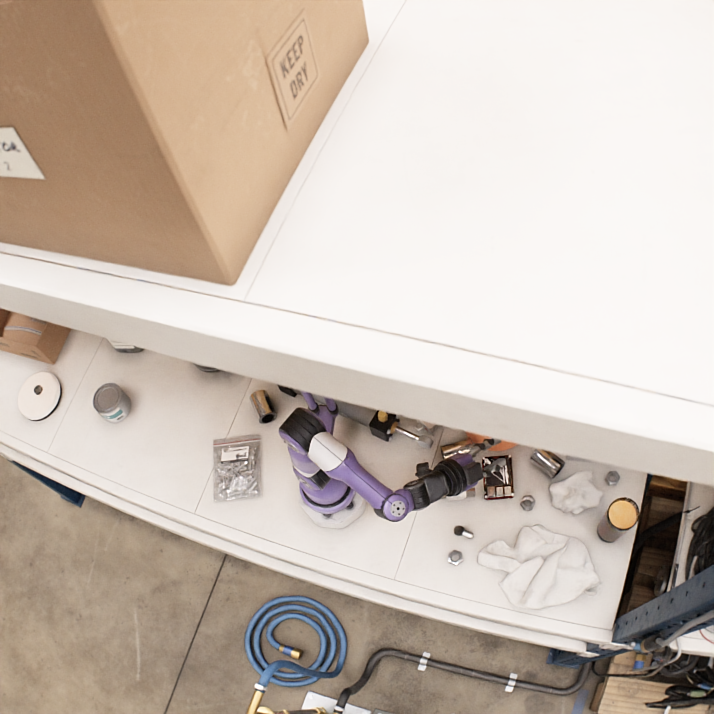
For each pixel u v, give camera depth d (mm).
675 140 473
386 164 497
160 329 469
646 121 488
